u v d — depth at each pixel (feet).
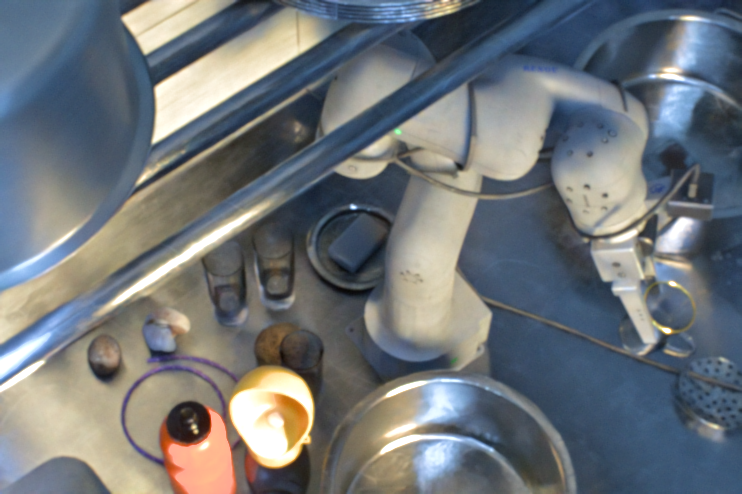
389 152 4.512
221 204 3.241
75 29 2.793
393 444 5.524
